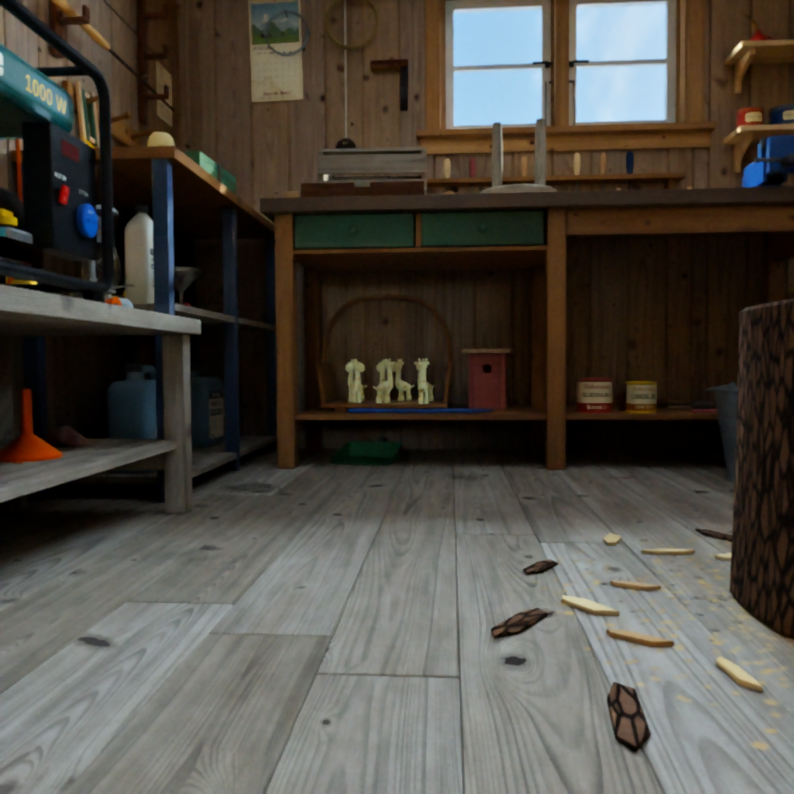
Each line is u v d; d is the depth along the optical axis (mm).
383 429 2988
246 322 2517
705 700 748
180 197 2234
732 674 796
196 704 745
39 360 1861
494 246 2372
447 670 825
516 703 744
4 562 1291
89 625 975
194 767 628
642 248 2885
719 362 2880
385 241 2392
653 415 2357
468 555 1321
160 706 741
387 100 2935
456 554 1333
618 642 905
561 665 837
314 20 2942
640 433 2914
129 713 727
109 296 1677
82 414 2199
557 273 2351
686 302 2882
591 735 679
